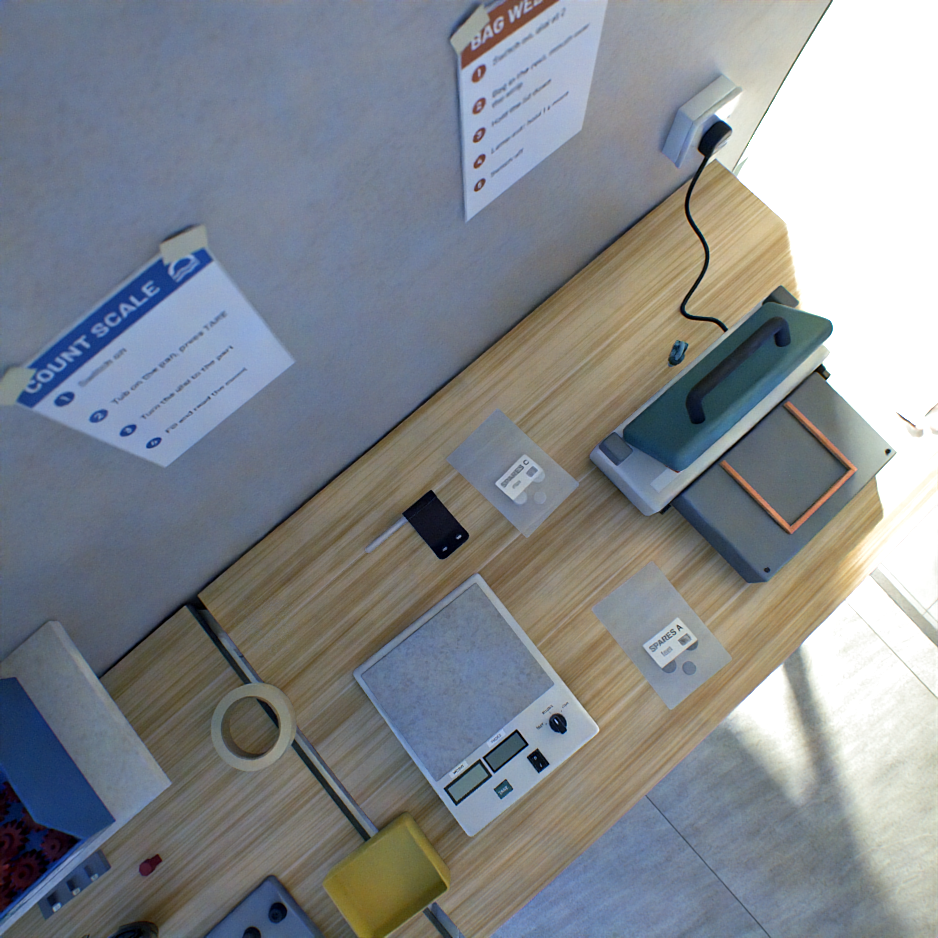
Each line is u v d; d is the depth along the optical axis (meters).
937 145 1.954
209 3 0.276
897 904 1.553
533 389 0.937
